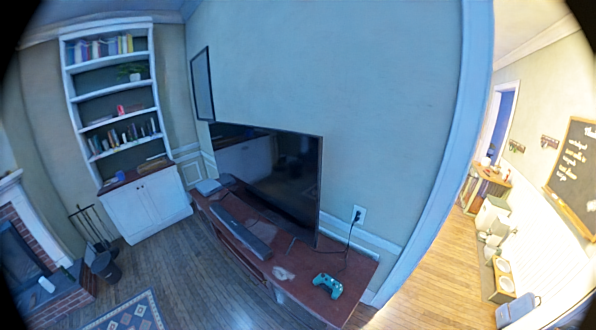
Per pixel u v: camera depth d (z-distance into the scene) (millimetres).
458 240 1528
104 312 675
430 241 635
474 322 706
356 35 539
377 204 789
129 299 887
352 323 972
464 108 399
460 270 1183
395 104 570
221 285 1244
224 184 1467
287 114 947
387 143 653
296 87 833
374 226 845
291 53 762
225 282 1276
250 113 1168
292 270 858
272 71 889
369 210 832
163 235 1688
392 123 608
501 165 1740
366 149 726
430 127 516
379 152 691
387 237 813
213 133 1238
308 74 757
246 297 1170
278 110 980
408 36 427
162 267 1295
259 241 971
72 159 907
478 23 246
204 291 1165
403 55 471
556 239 445
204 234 1785
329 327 650
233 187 1341
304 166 722
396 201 716
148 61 1300
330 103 751
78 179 1000
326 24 586
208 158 2136
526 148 1112
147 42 1186
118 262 1191
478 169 1788
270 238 1071
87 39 595
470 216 1859
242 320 989
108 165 1287
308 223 857
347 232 990
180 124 1928
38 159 532
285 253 964
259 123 1143
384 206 766
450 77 401
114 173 1366
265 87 975
